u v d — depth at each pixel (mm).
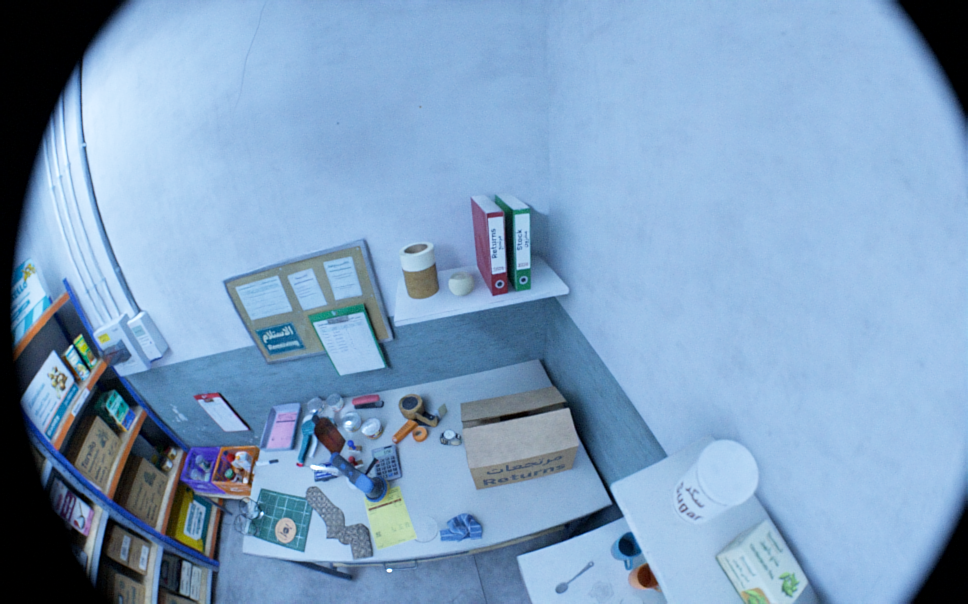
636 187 526
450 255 991
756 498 298
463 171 843
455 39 596
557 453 816
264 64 446
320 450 965
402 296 879
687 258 440
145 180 414
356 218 823
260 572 915
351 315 967
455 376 1318
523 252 799
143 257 534
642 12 310
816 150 170
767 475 291
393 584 1087
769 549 186
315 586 968
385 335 1073
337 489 837
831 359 202
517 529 757
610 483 868
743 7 153
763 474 299
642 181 503
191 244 627
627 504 347
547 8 571
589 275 813
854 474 145
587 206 736
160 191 472
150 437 926
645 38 340
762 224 281
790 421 262
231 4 257
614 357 755
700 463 284
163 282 627
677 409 520
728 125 279
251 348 928
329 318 941
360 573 1109
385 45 553
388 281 977
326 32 467
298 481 834
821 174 175
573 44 543
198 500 980
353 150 706
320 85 559
